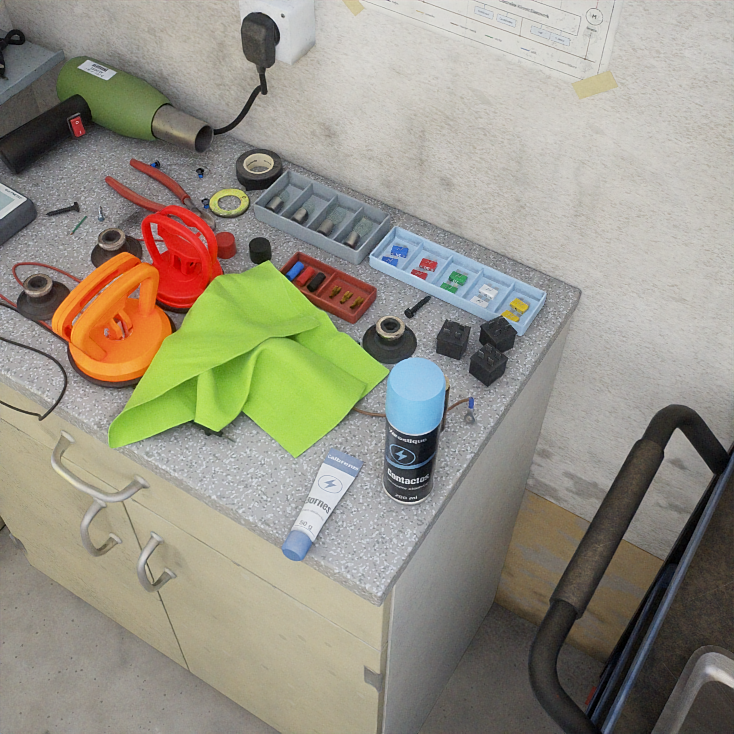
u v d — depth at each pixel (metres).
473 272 1.112
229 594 1.182
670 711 0.866
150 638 1.614
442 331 1.026
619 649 1.544
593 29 0.867
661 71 0.860
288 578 1.021
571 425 1.295
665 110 0.885
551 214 1.051
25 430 1.177
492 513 1.279
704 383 1.101
